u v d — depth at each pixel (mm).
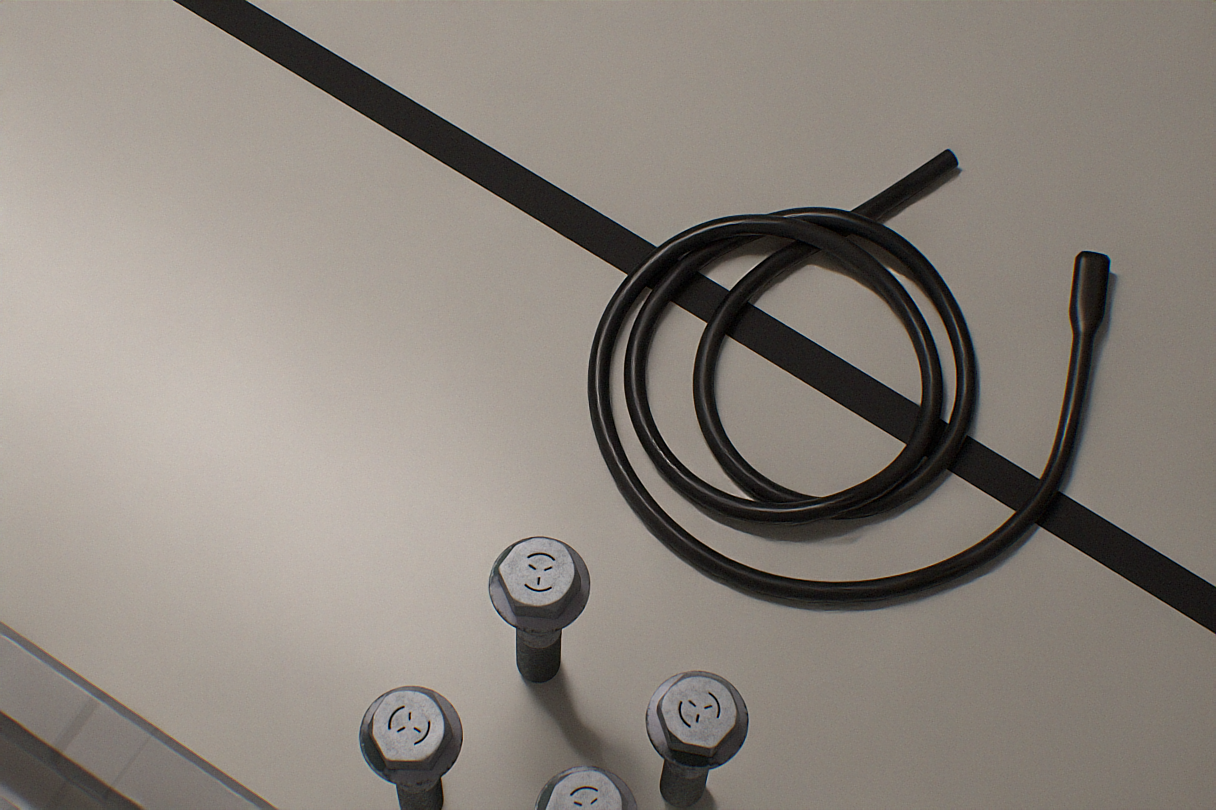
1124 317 1022
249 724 955
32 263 1019
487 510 987
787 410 1005
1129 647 974
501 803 947
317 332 1011
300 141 1040
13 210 1027
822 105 1052
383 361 1008
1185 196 1042
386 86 1050
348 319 1013
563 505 989
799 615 976
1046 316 1021
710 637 972
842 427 1003
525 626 874
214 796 340
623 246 1027
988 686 967
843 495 976
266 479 989
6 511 982
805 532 987
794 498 983
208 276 1018
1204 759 959
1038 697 966
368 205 1031
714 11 1066
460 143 1041
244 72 1051
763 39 1062
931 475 989
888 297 1015
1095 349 1017
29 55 1051
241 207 1029
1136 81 1060
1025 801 952
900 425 1003
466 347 1011
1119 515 993
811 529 988
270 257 1022
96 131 1040
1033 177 1043
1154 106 1056
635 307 1018
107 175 1033
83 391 1000
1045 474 991
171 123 1042
